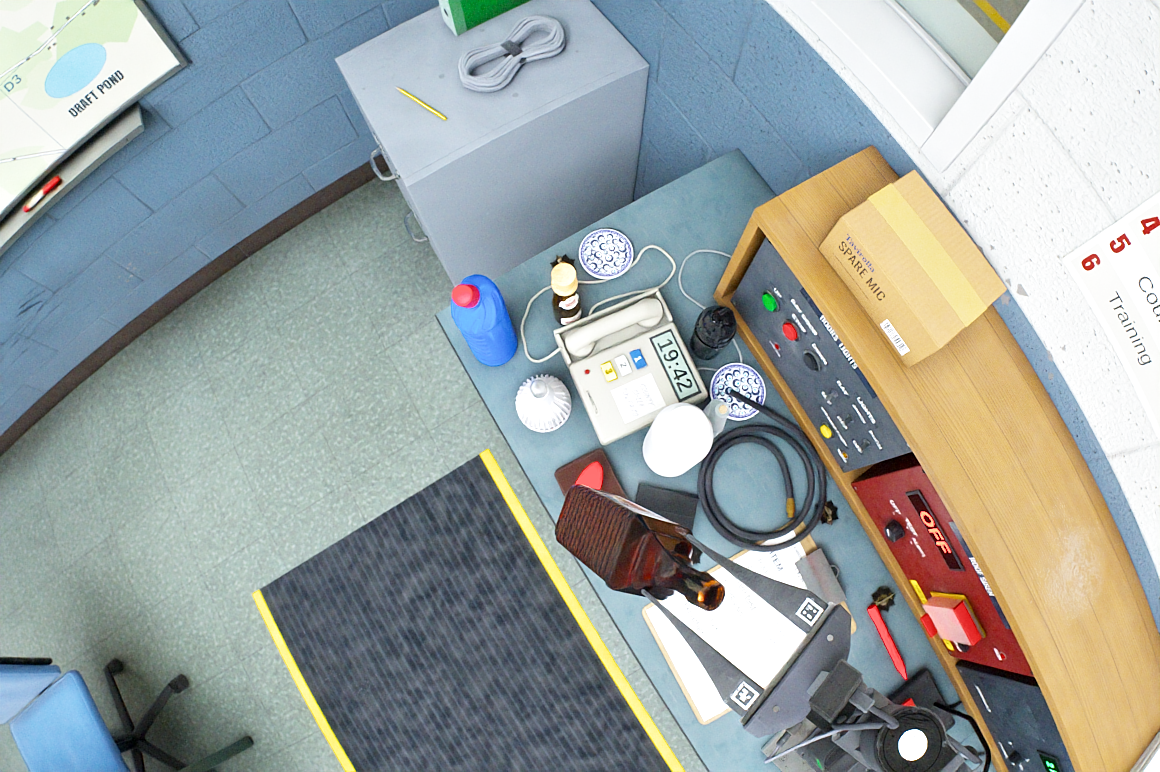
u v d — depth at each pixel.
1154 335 0.511
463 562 1.724
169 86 1.210
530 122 1.252
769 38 0.887
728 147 1.209
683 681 0.939
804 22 0.778
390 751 1.592
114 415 1.833
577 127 1.362
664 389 1.015
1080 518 0.687
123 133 1.151
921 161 0.751
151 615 1.675
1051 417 0.721
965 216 0.729
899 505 0.855
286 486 1.777
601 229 1.115
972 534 0.688
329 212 1.994
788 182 1.088
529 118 1.247
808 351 0.881
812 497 1.000
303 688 1.632
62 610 1.666
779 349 0.976
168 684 1.554
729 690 0.492
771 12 0.843
